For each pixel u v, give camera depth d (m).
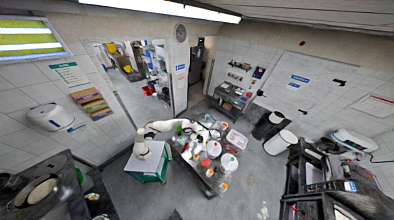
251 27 2.195
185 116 3.195
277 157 2.497
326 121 2.136
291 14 0.676
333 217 1.117
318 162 1.894
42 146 1.169
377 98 1.606
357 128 1.899
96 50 4.379
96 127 1.511
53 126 0.997
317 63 1.780
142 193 1.754
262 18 1.243
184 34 1.820
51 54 0.869
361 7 0.328
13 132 0.966
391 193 1.293
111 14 1.029
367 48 1.466
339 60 1.669
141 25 1.297
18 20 0.723
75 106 1.210
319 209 1.281
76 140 1.399
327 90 1.857
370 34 1.404
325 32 1.628
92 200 1.496
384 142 1.632
